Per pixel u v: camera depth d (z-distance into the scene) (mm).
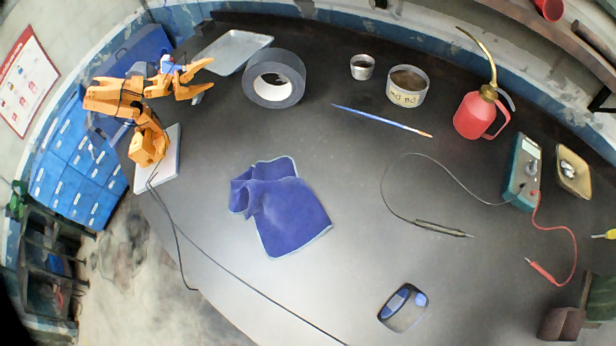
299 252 303
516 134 377
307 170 381
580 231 256
